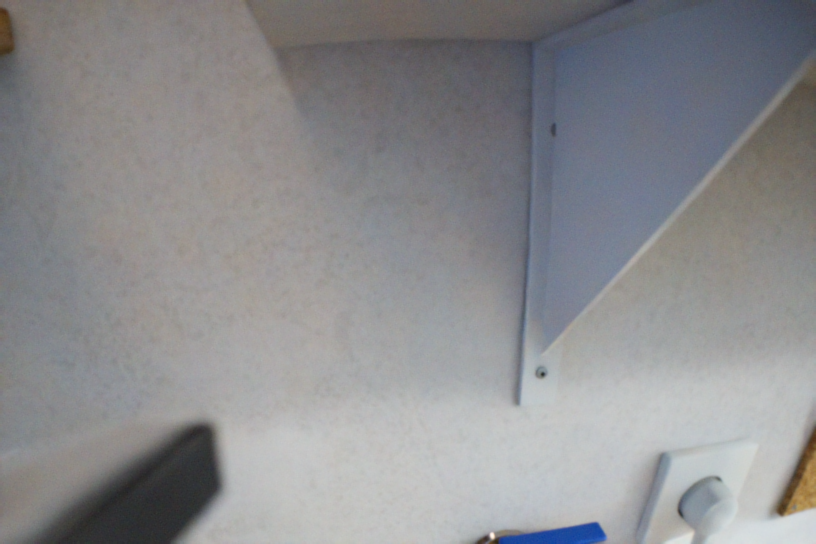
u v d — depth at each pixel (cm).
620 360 25.3
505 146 19.3
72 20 14.6
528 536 29.2
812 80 15.9
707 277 23.1
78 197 18.4
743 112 8.7
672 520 31.2
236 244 20.4
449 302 22.8
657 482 29.8
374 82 17.5
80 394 23.2
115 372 22.8
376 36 15.8
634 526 32.6
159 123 17.4
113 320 21.5
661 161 12.3
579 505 30.7
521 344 24.3
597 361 25.2
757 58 7.8
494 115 18.5
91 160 17.7
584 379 25.7
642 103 12.4
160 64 16.1
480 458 27.8
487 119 18.6
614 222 15.5
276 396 24.5
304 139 18.5
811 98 18.1
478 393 25.5
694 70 9.9
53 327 21.2
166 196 19.0
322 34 14.9
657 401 27.0
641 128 12.8
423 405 25.6
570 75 16.2
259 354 23.2
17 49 14.7
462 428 26.6
